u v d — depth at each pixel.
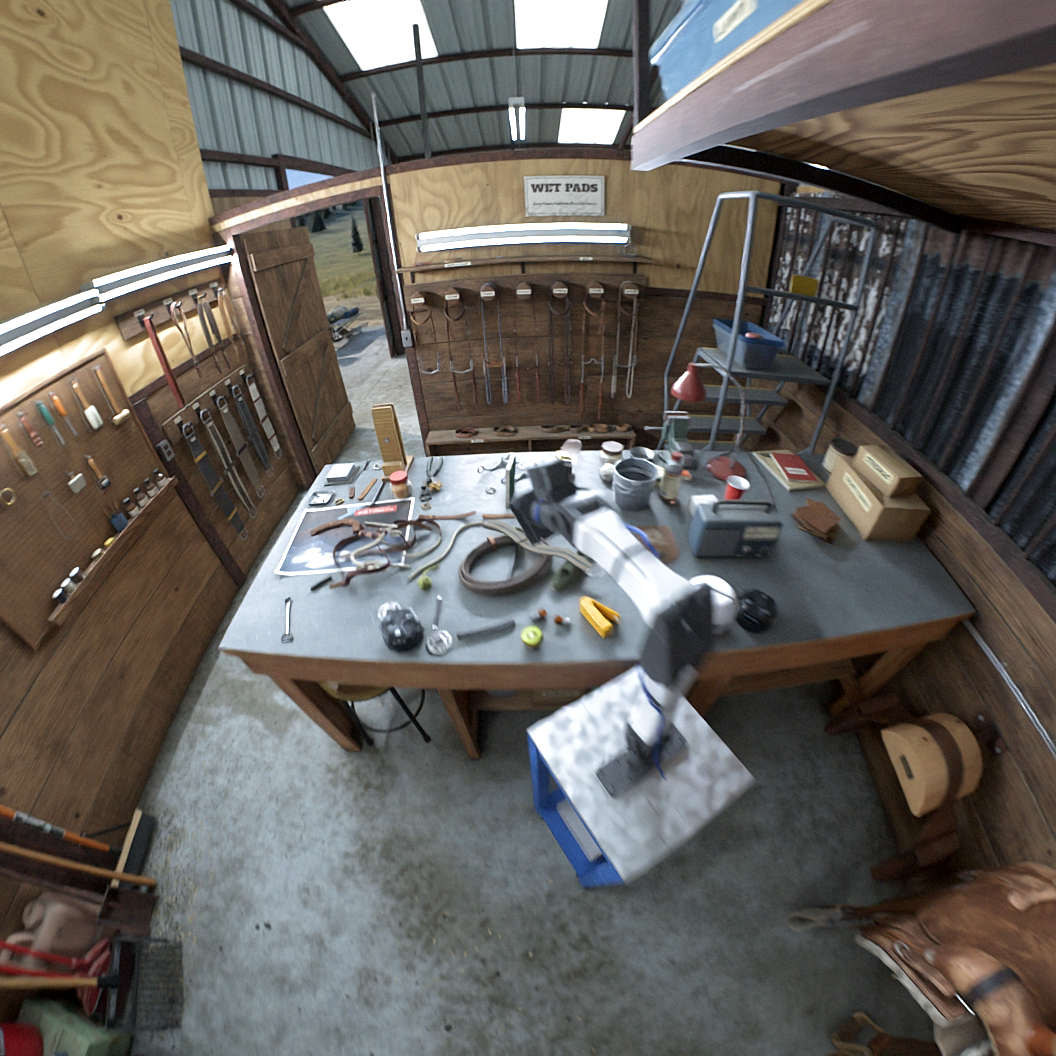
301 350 2.908
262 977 0.891
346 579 1.166
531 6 2.127
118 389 1.413
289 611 1.119
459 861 1.318
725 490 1.456
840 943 0.863
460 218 1.977
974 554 0.941
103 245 1.150
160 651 1.716
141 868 1.111
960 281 0.869
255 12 1.434
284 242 2.476
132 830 1.157
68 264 1.001
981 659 0.877
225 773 1.538
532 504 0.774
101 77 0.772
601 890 1.206
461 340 2.517
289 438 2.973
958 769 0.720
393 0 1.909
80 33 0.585
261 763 1.597
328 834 1.377
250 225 1.881
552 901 1.189
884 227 1.135
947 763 0.738
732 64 0.329
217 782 1.498
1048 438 0.635
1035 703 0.643
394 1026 0.822
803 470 1.499
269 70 1.887
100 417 1.327
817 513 1.257
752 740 1.592
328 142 3.092
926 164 0.457
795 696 1.719
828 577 1.096
